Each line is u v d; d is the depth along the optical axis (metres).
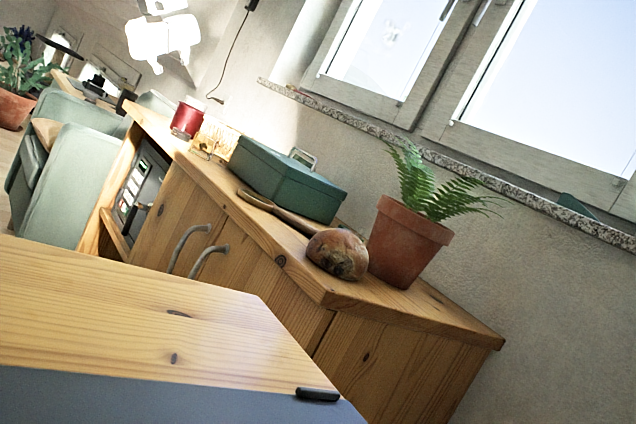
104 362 0.302
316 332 0.729
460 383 0.982
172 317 0.397
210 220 1.036
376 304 0.759
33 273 0.356
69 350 0.296
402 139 1.306
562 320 0.931
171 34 1.344
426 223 0.885
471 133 1.334
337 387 0.799
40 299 0.331
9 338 0.280
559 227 0.981
